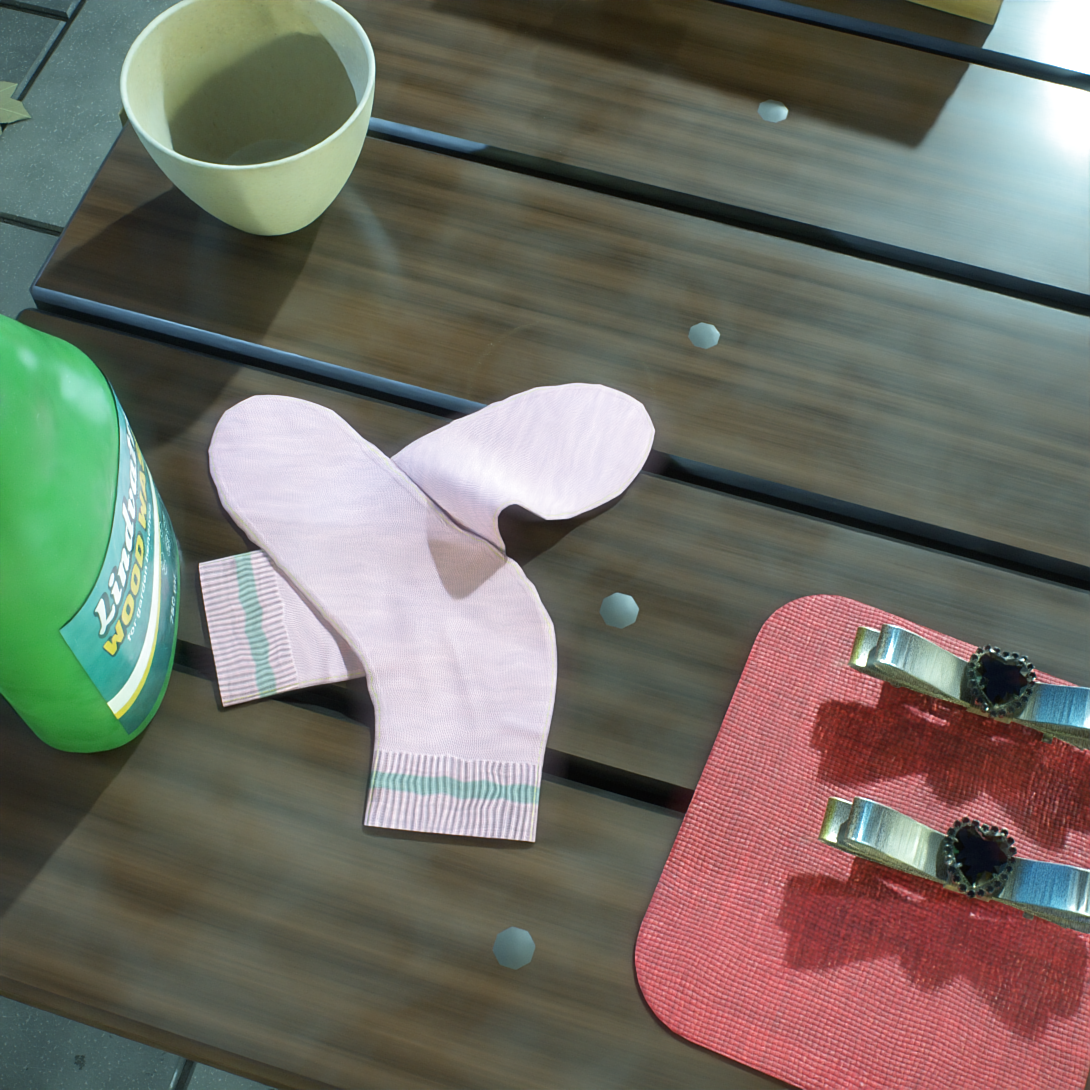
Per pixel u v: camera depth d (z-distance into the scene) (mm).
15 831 513
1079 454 592
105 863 508
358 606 550
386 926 501
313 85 634
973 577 566
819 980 494
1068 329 620
